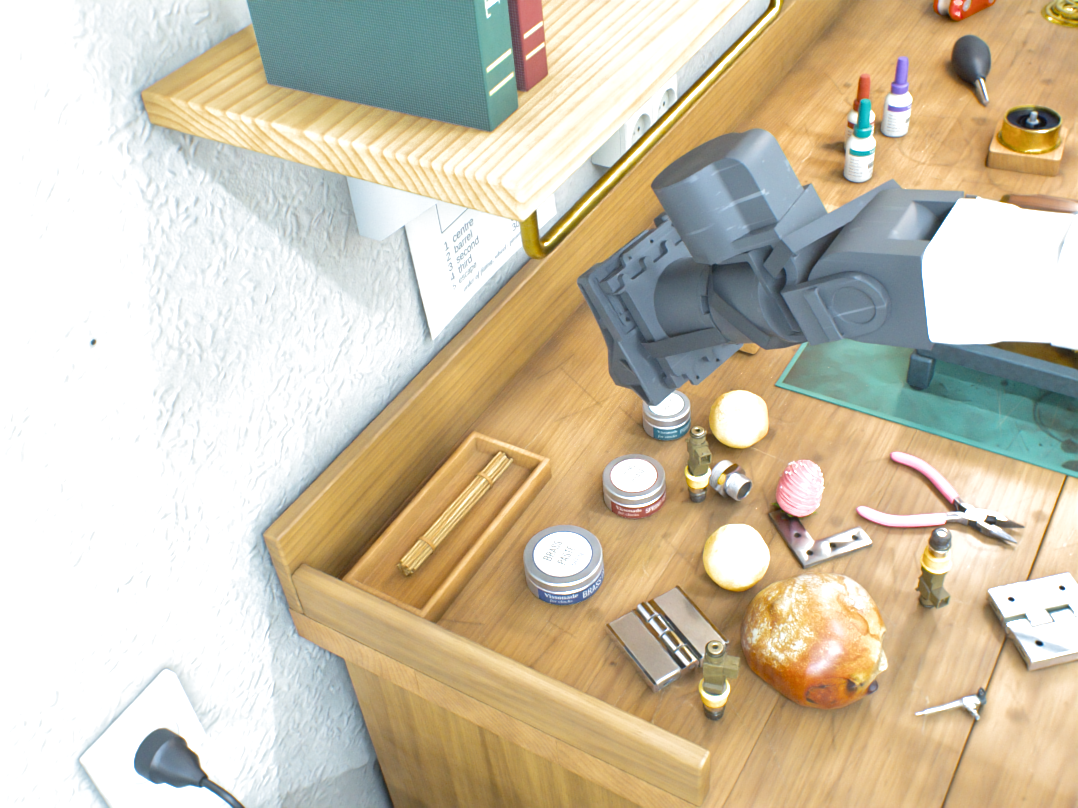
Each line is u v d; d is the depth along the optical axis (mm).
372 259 910
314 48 620
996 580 893
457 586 920
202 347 775
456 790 1037
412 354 999
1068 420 1010
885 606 884
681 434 1033
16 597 699
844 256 602
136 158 681
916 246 585
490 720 862
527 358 1128
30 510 689
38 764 755
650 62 638
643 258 741
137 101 670
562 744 824
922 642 857
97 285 684
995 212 592
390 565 950
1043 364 980
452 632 839
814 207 654
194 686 873
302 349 867
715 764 799
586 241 1164
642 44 653
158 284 725
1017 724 802
